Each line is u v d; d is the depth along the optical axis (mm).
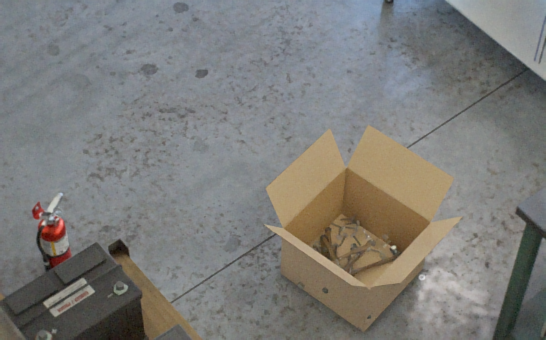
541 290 4575
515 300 4302
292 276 4799
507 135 5292
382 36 5651
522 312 4515
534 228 3921
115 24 5691
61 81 5473
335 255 4788
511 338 4463
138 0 5789
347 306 4649
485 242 4949
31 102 5396
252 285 4819
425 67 5534
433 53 5587
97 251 2702
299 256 4659
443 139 5277
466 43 5626
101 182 5127
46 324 2596
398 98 5419
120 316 2659
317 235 4942
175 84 5465
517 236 4968
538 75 5507
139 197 5080
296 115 5357
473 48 5607
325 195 4779
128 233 4968
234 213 5032
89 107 5380
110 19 5711
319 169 4692
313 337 4677
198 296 4787
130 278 2672
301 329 4698
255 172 5163
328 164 4722
